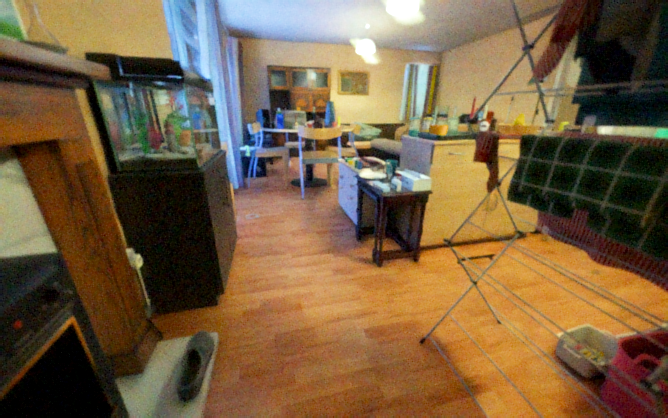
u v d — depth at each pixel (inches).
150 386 35.62
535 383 38.12
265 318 49.62
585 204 21.14
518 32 169.47
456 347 43.86
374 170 81.01
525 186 25.84
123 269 34.88
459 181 67.61
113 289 32.71
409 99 245.66
